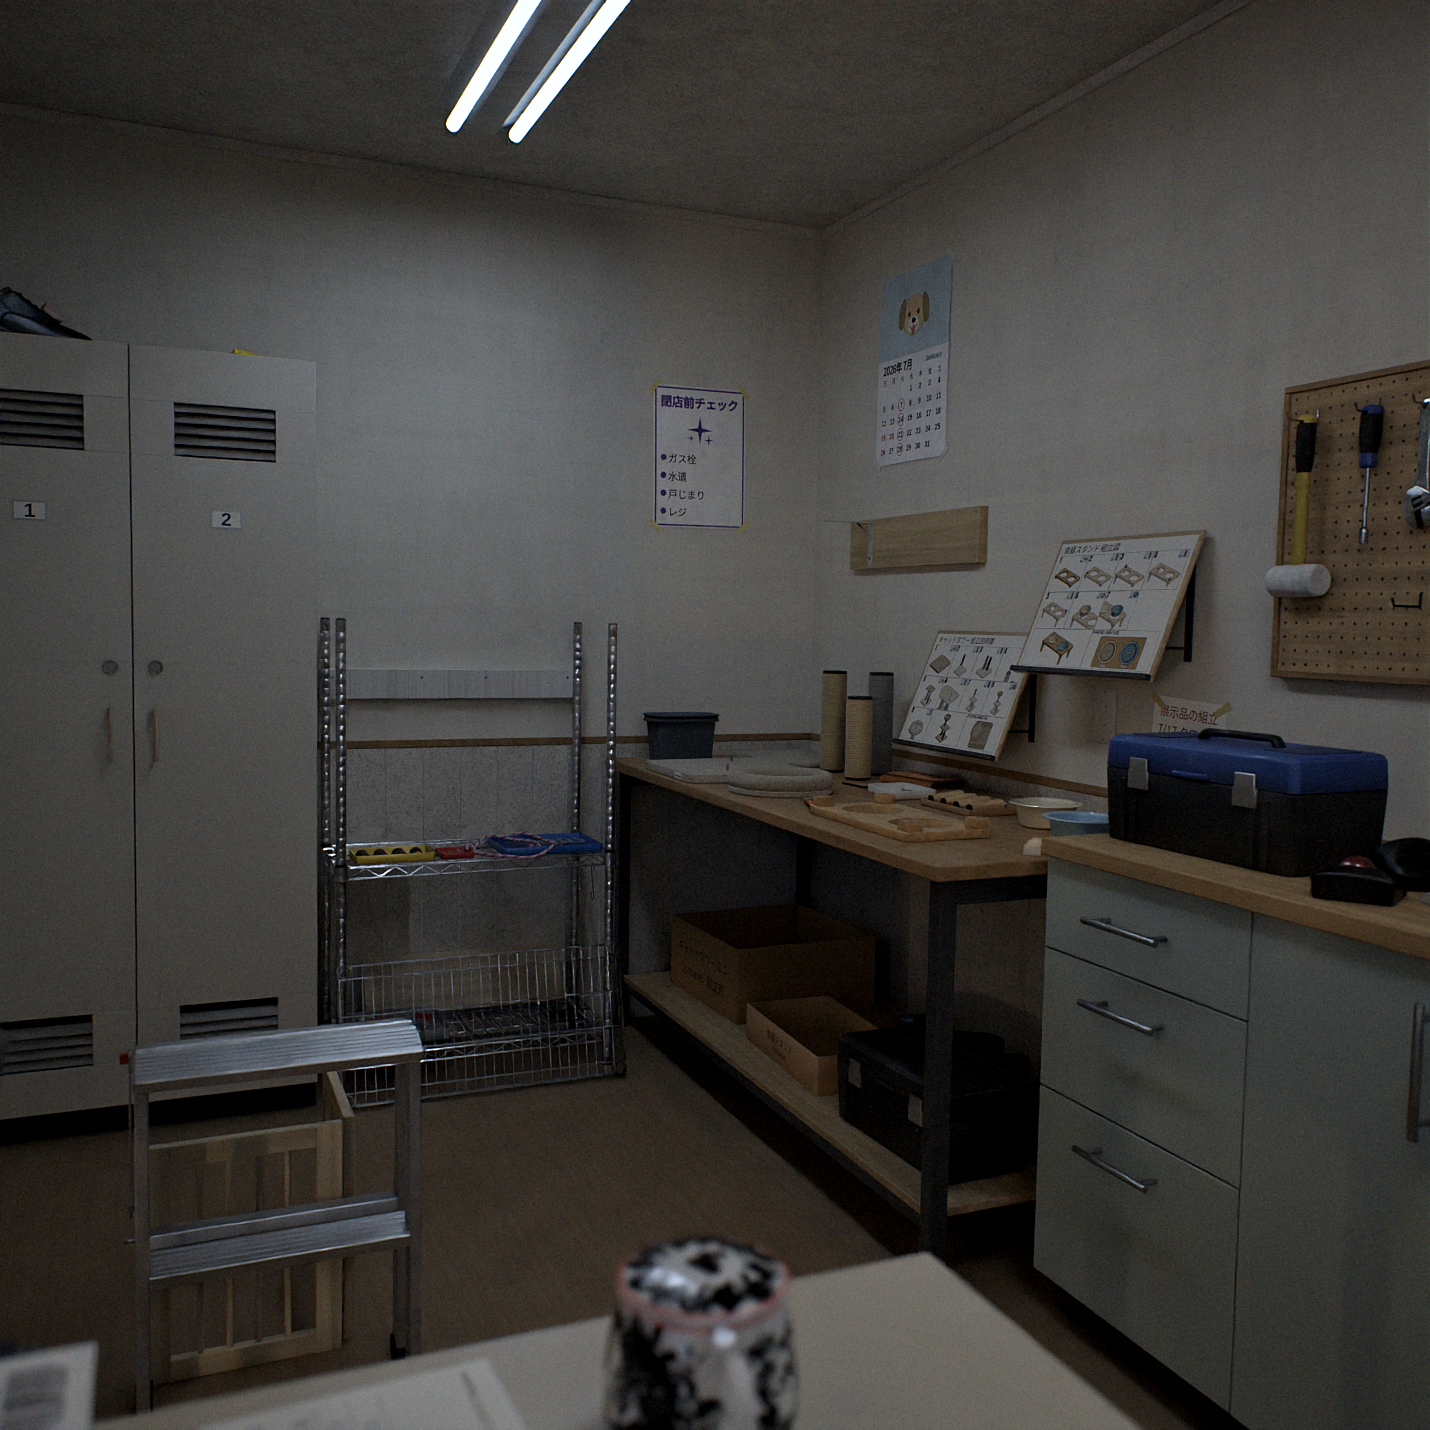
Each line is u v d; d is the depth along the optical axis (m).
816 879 4.138
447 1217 2.645
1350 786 1.957
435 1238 2.555
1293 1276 1.790
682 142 3.329
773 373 4.025
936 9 2.588
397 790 3.663
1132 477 2.790
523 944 3.841
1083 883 2.182
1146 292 2.746
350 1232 1.979
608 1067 3.543
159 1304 2.051
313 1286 2.366
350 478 3.553
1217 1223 1.916
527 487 3.747
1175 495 2.674
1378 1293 1.667
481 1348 0.738
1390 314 2.210
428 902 3.721
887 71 2.880
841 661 3.976
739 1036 3.323
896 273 3.661
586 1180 2.830
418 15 2.658
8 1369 0.580
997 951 3.252
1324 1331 1.744
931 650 3.440
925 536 3.493
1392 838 2.216
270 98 3.103
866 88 2.973
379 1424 0.667
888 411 3.702
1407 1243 1.627
